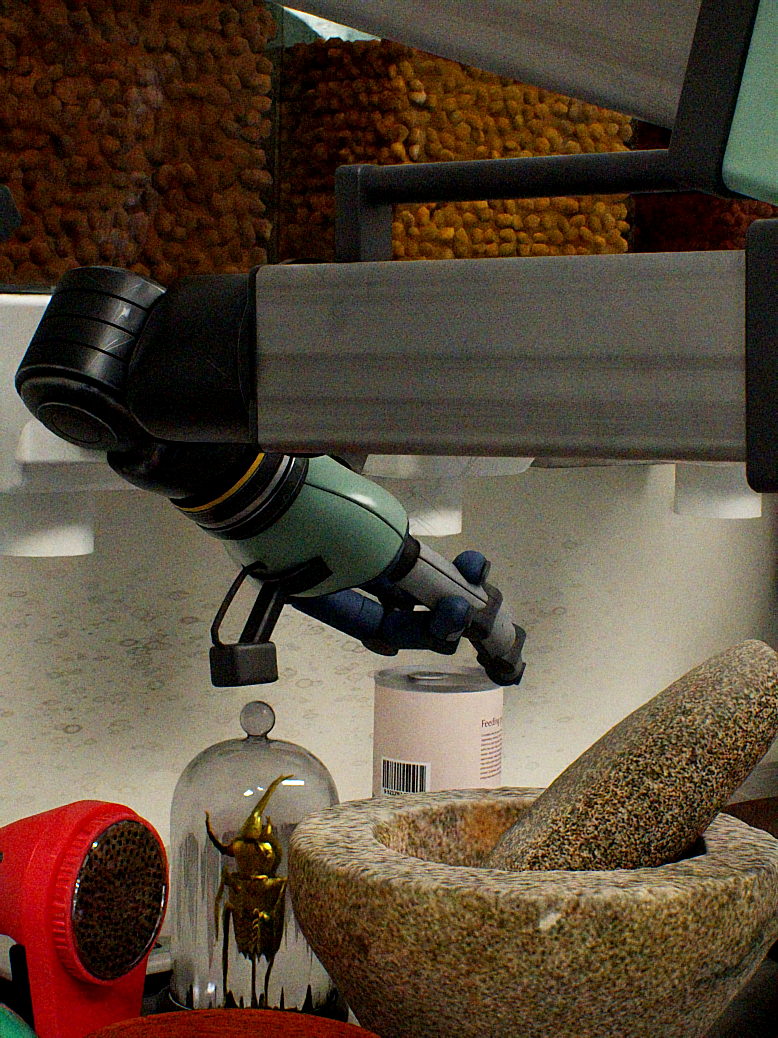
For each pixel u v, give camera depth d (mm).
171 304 1000
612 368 870
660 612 1728
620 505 1697
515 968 933
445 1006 952
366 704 1579
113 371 1012
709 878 957
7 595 1417
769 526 1786
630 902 932
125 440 1035
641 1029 959
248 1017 975
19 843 977
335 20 654
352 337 932
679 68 564
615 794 1006
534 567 1655
